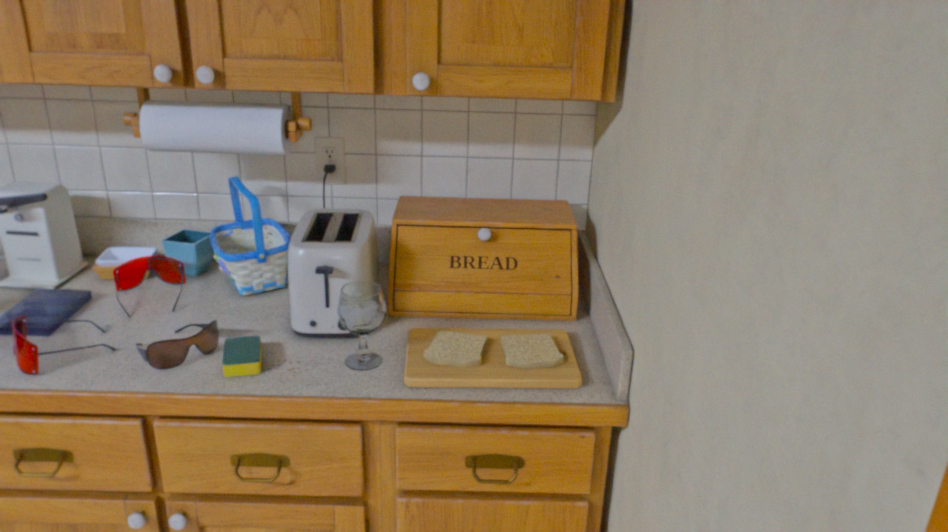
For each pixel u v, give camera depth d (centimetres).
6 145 174.1
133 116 151.1
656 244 114.1
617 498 137.3
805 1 65.0
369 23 132.6
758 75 75.3
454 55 135.3
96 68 135.5
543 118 171.8
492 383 131.8
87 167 176.1
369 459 137.0
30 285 163.9
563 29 133.4
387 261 183.7
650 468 114.0
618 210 143.7
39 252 163.9
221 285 169.5
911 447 47.8
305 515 139.3
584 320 158.5
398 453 134.0
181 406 127.7
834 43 59.6
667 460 104.7
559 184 177.8
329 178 176.7
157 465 137.5
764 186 73.0
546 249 158.6
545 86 136.8
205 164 175.9
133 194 178.7
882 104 52.4
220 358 139.1
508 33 133.3
